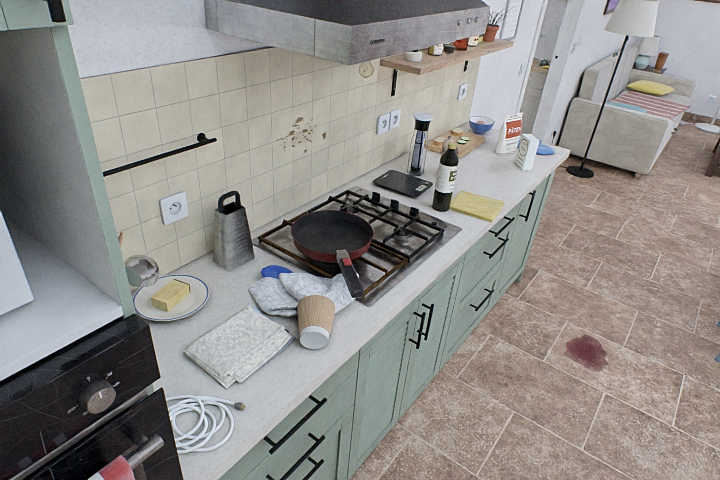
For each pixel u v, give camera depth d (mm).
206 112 1359
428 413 2200
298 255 1586
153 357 737
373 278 1510
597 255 3439
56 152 620
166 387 1115
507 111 3421
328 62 1691
